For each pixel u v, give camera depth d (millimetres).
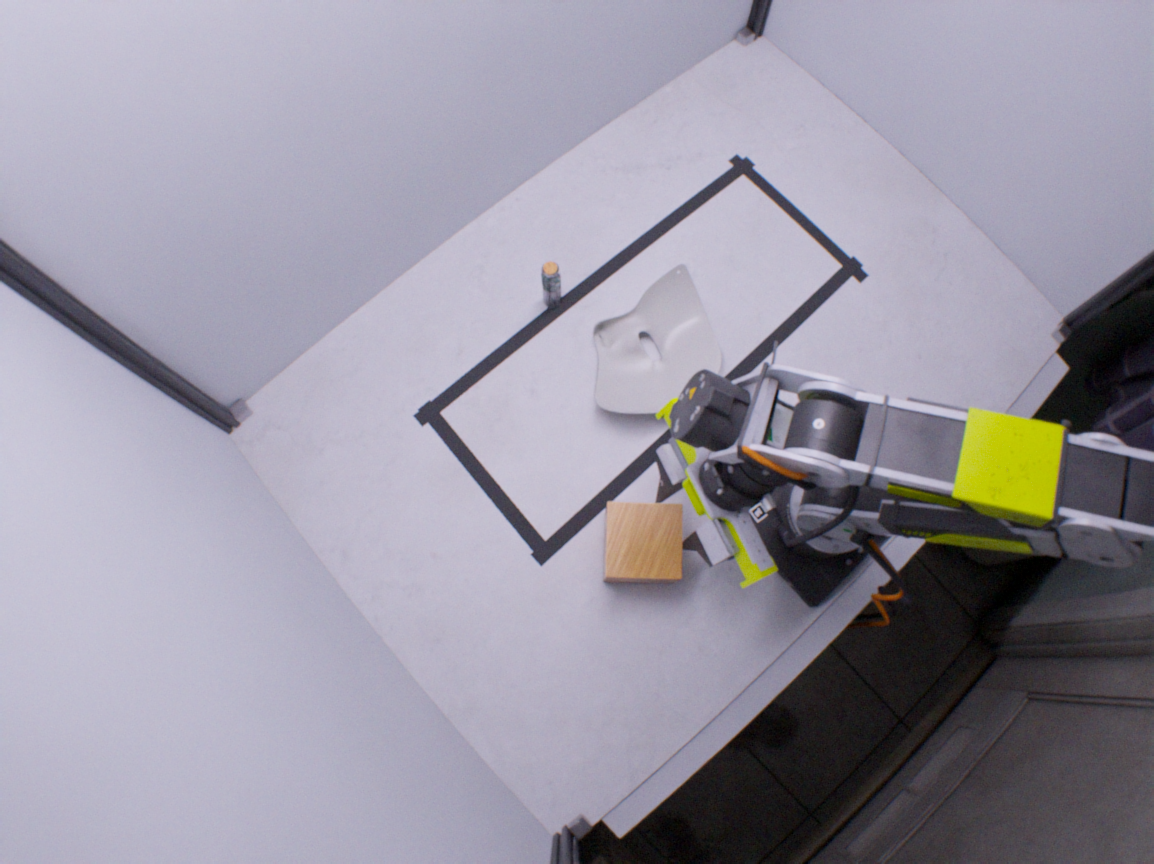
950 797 1329
